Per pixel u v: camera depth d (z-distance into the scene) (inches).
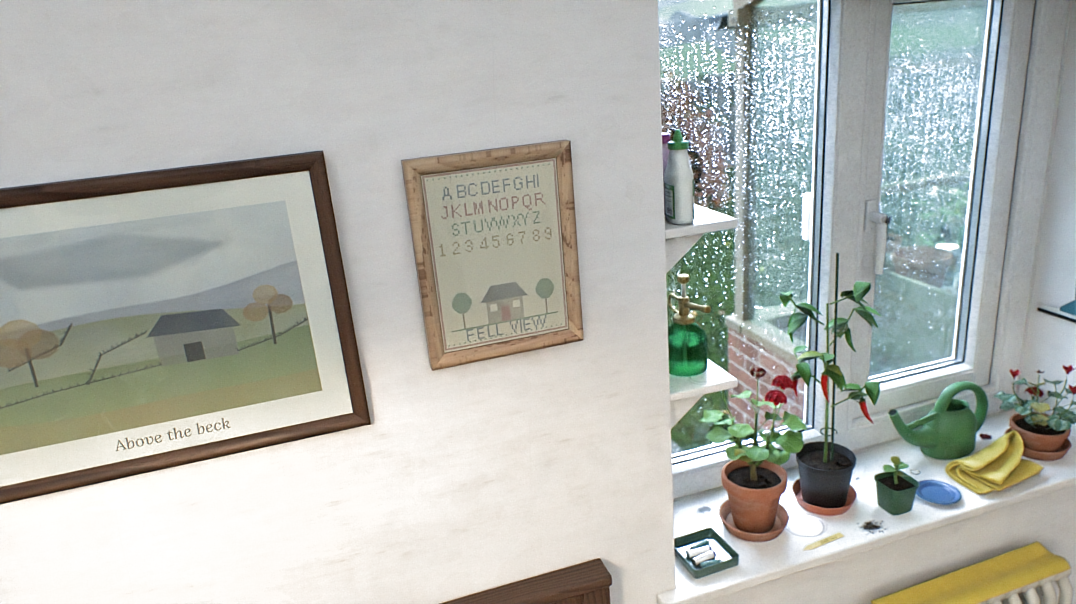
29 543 40.58
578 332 46.37
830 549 58.48
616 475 51.33
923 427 68.87
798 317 59.13
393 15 38.66
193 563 43.77
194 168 37.08
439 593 49.63
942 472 66.93
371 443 45.07
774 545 59.46
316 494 44.92
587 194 44.79
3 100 34.56
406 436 45.65
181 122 37.06
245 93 37.57
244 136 38.12
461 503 48.19
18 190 35.04
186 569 43.74
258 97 37.80
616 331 48.09
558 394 48.10
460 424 46.55
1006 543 66.59
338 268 40.67
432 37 39.55
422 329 44.01
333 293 41.11
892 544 61.99
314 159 38.69
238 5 36.38
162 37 35.79
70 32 34.61
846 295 57.68
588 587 50.44
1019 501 63.31
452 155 40.85
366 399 43.34
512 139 42.43
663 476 52.61
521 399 47.37
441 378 45.27
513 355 46.32
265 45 37.23
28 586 41.21
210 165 37.26
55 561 41.28
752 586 56.49
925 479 66.14
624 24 42.53
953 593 60.96
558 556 51.77
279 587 45.91
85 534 41.36
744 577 56.31
